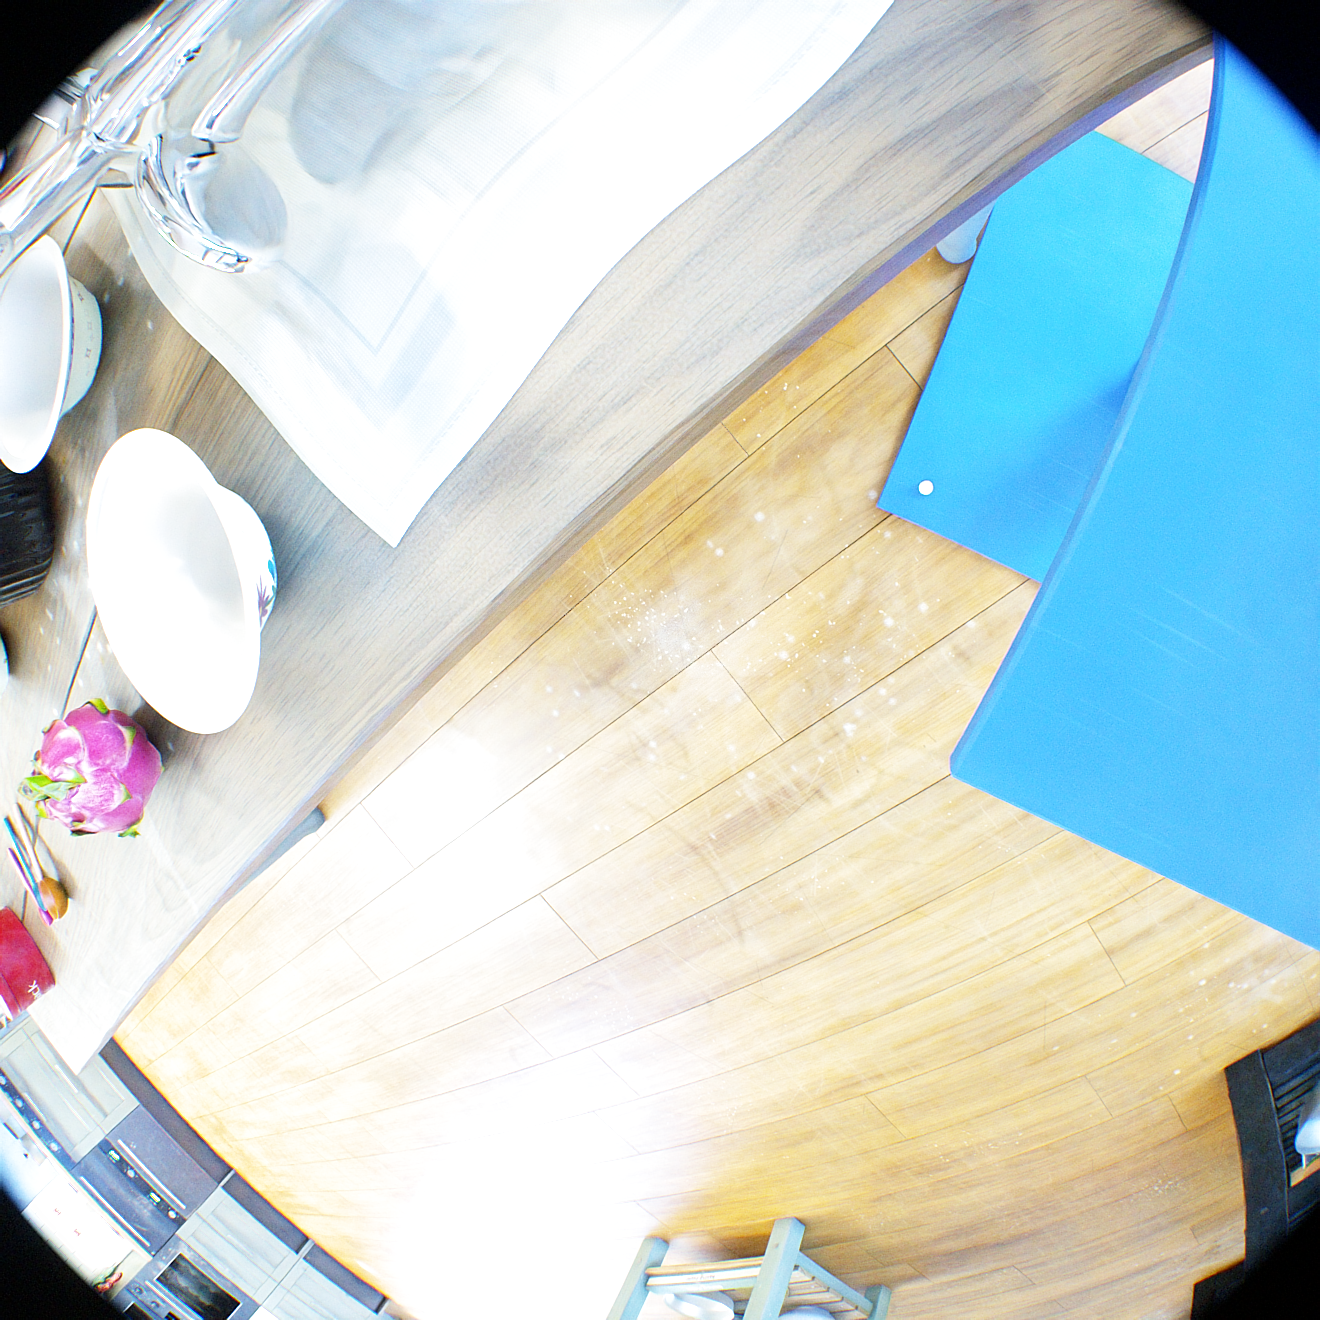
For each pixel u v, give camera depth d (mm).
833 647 1062
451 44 201
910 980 1207
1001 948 1131
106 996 603
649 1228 1766
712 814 1219
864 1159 1403
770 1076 1390
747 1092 1427
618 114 197
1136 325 769
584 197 210
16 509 320
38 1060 2462
